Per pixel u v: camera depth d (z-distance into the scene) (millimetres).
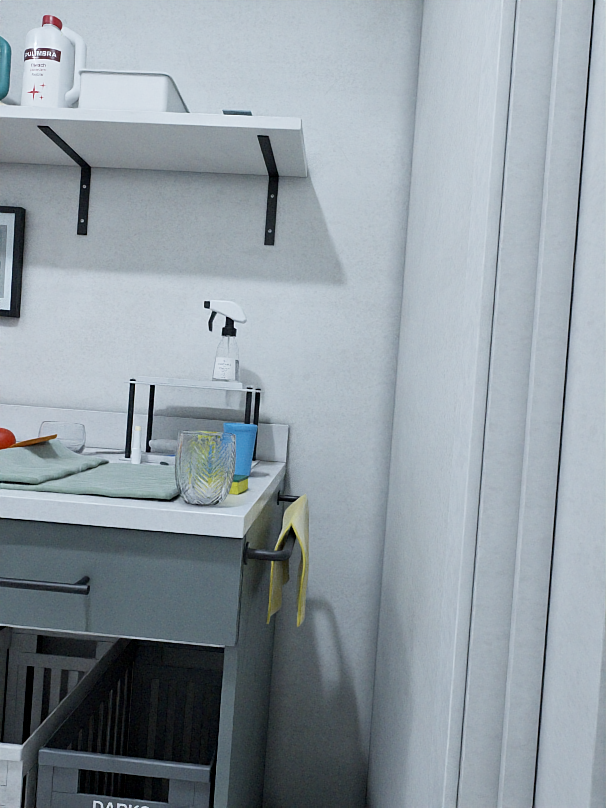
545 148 517
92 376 1400
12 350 1411
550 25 516
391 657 1075
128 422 1194
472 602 530
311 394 1368
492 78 540
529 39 517
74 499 761
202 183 1381
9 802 826
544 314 506
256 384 1376
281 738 1377
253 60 1372
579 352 484
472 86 700
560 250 505
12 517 752
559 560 494
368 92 1356
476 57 688
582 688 435
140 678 1219
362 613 1364
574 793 436
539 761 506
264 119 1131
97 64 1395
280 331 1372
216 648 1209
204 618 750
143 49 1388
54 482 819
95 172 1396
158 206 1388
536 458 507
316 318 1366
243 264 1376
